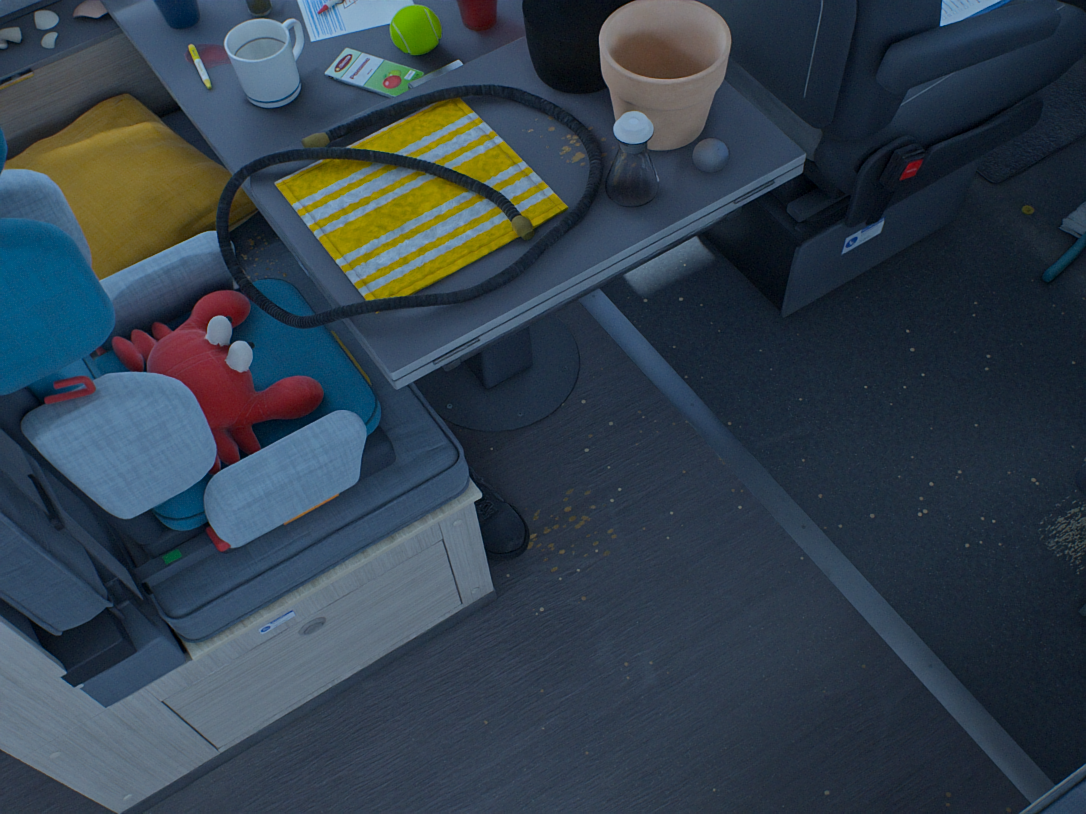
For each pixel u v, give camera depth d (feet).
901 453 6.930
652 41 4.938
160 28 5.549
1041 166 8.011
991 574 6.529
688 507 6.810
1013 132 6.718
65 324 3.453
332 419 4.605
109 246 5.451
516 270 4.622
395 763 6.118
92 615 4.607
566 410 7.167
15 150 6.014
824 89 5.791
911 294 7.507
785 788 5.992
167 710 5.313
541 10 4.915
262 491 4.497
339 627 5.674
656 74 5.071
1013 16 5.679
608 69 4.655
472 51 5.405
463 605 6.361
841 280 7.495
